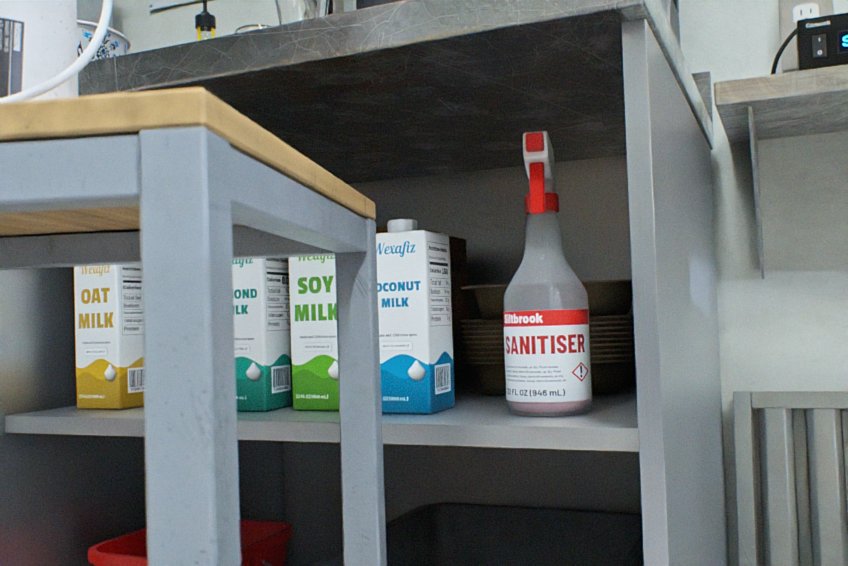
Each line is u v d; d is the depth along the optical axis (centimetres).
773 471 120.5
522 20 69.9
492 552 125.8
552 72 84.3
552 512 123.2
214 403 35.0
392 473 144.9
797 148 125.9
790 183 126.1
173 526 34.8
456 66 81.2
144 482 120.3
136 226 69.7
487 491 138.2
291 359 99.1
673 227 80.5
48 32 54.1
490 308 104.7
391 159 127.6
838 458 117.9
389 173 139.8
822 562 115.9
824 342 124.0
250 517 143.2
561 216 134.2
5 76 52.1
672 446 73.0
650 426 68.7
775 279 126.7
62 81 52.8
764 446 121.8
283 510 152.4
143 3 174.4
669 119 81.4
